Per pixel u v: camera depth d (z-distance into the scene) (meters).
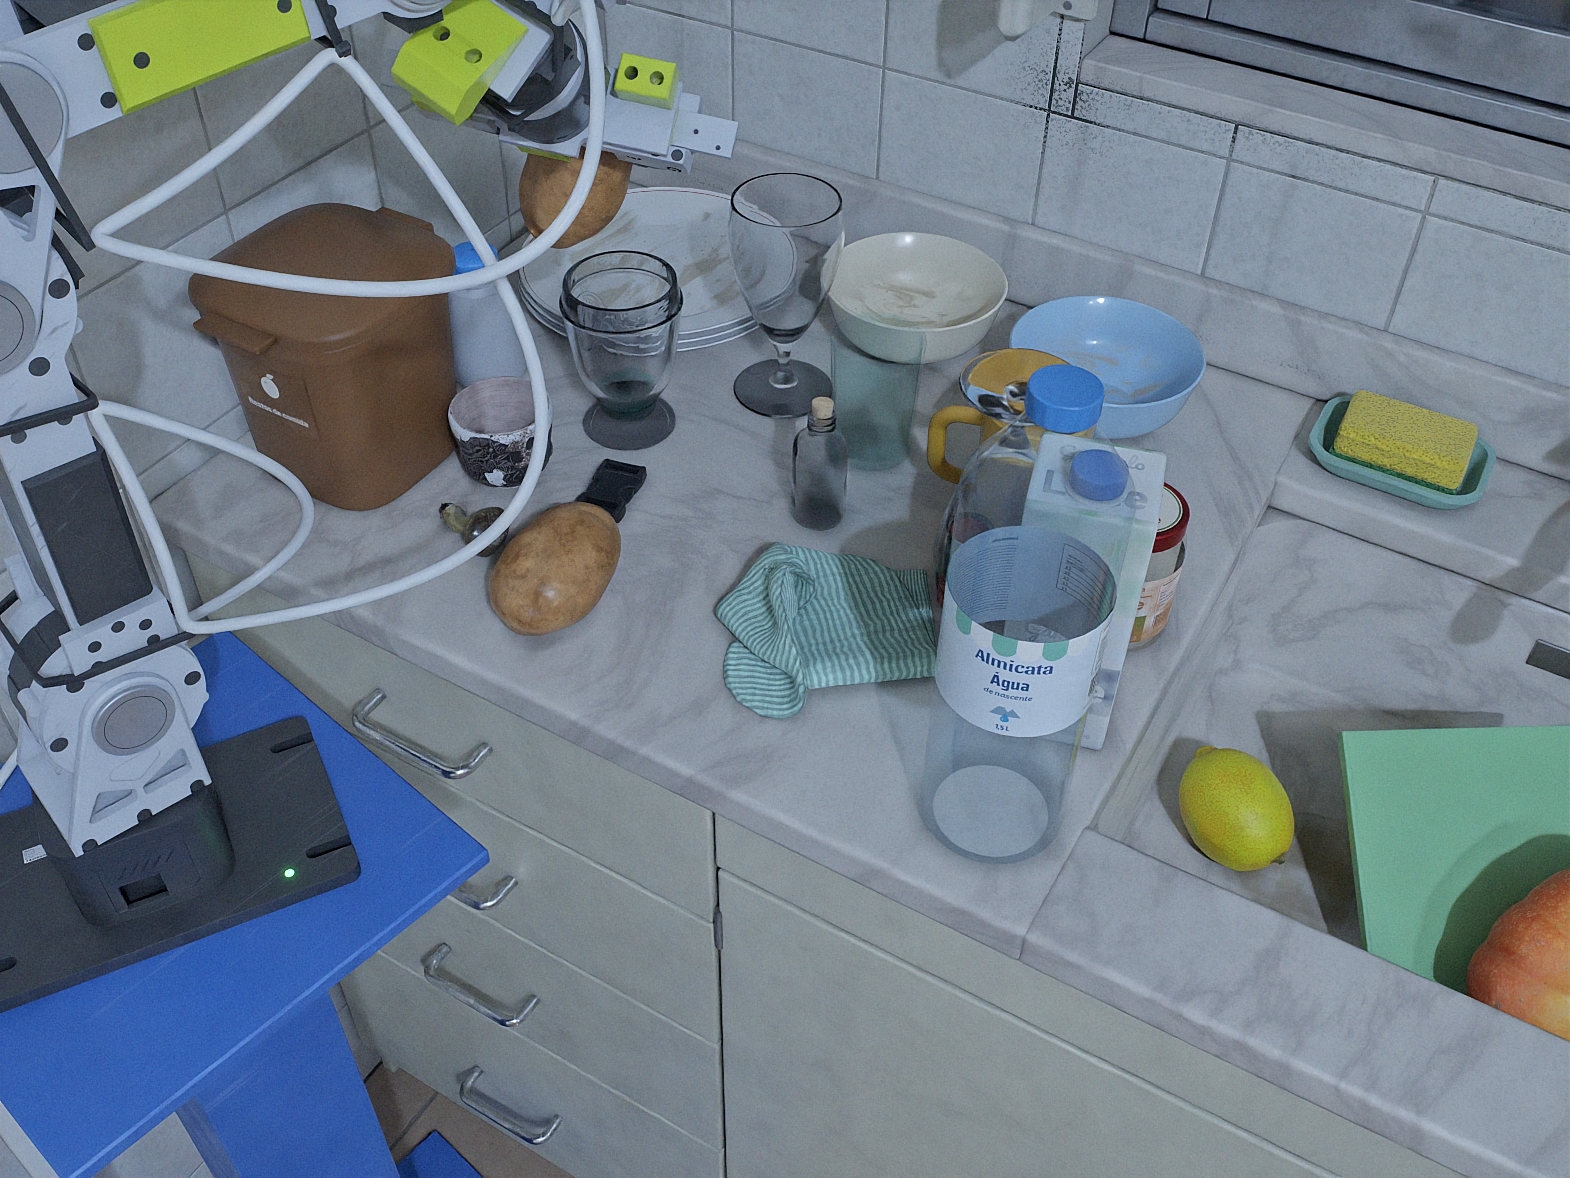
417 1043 1.529
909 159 1.274
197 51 0.571
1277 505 1.128
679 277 1.260
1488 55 1.049
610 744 0.928
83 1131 0.718
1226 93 1.097
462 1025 1.425
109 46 0.547
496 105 0.728
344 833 0.841
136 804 0.753
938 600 0.959
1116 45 1.157
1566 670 1.078
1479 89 1.067
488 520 1.023
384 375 1.009
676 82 0.790
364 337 0.966
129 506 1.073
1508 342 1.095
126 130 0.950
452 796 1.130
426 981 1.404
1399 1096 0.750
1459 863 0.992
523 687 0.949
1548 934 0.880
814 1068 1.088
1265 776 1.052
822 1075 1.089
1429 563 1.095
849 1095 1.085
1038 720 0.762
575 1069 1.340
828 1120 1.129
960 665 0.759
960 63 1.194
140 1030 0.759
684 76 1.346
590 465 1.114
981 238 1.261
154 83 0.566
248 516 1.068
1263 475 1.116
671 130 0.797
